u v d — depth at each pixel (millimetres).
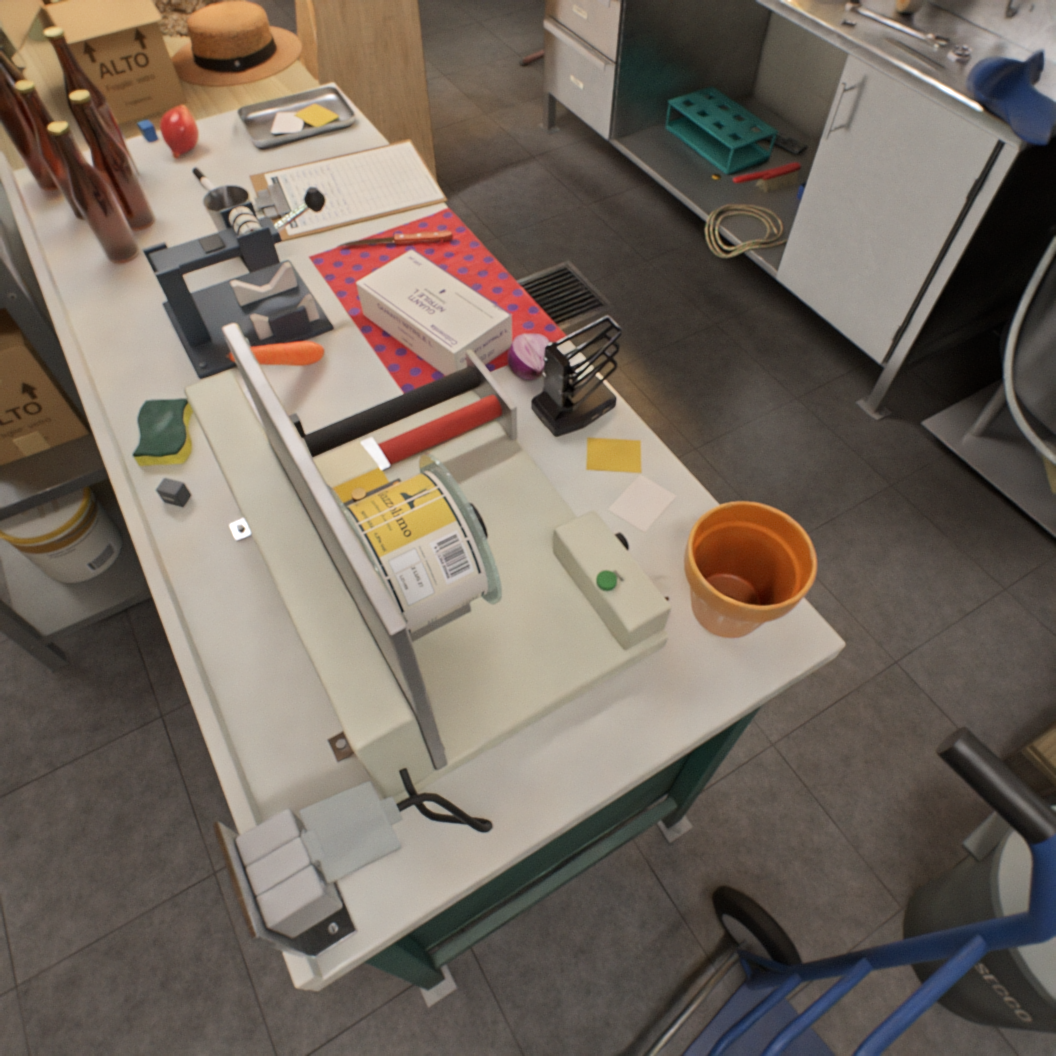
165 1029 1447
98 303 1268
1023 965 1114
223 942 1529
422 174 1474
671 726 859
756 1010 1167
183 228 1384
